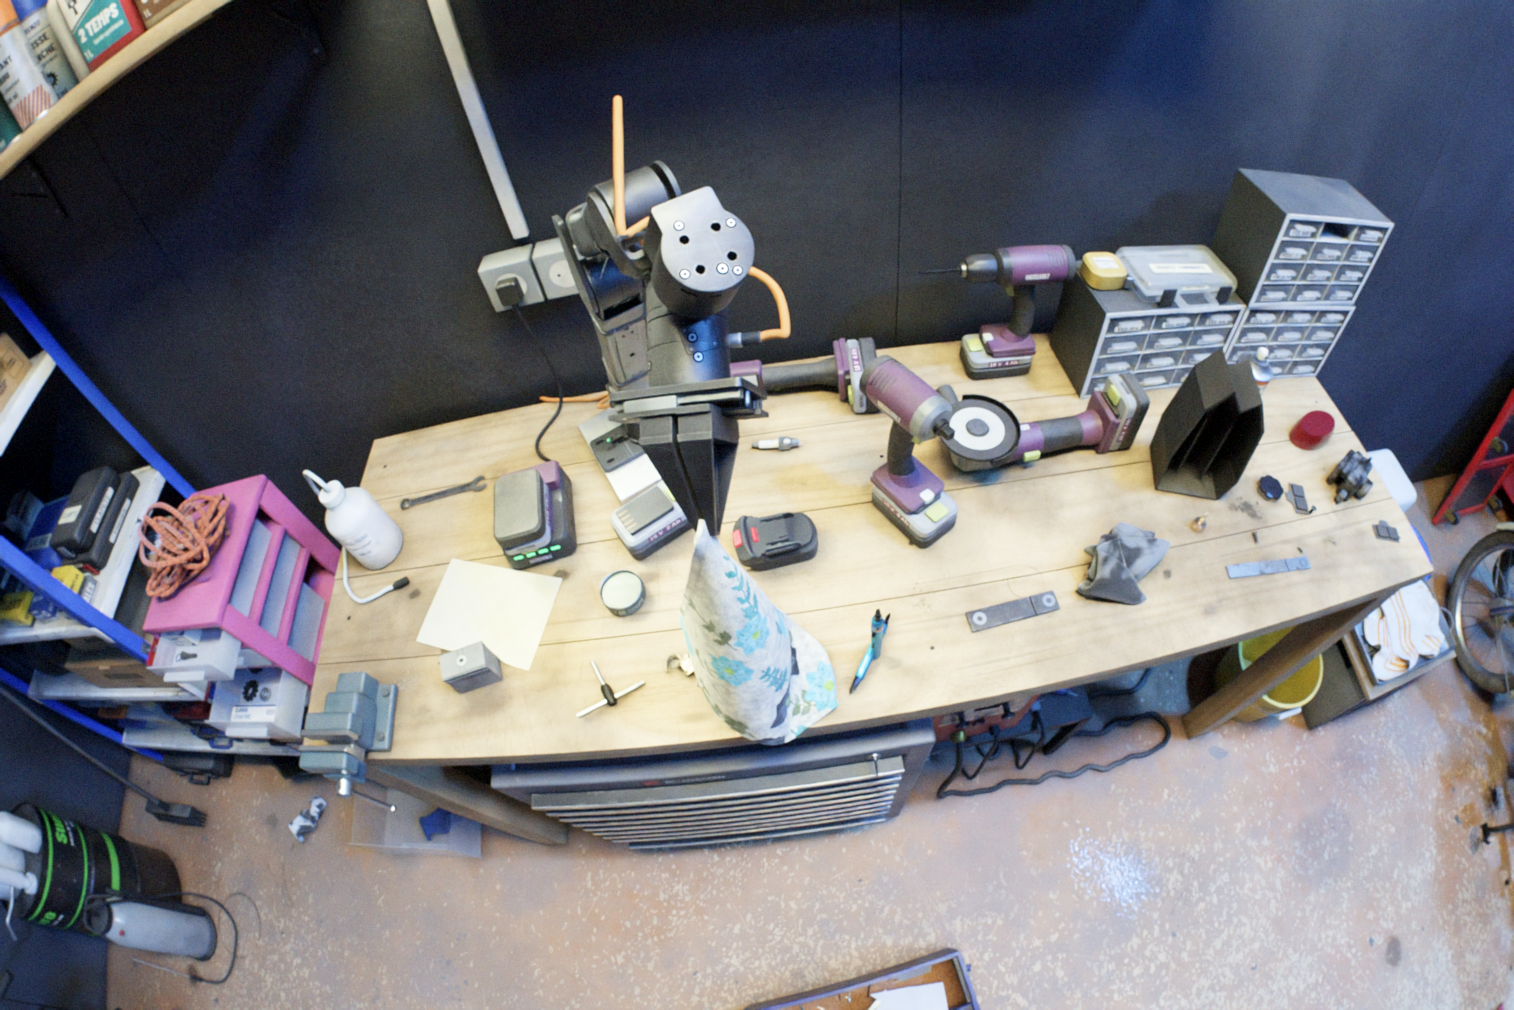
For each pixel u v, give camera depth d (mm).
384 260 888
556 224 649
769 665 661
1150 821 1489
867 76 774
